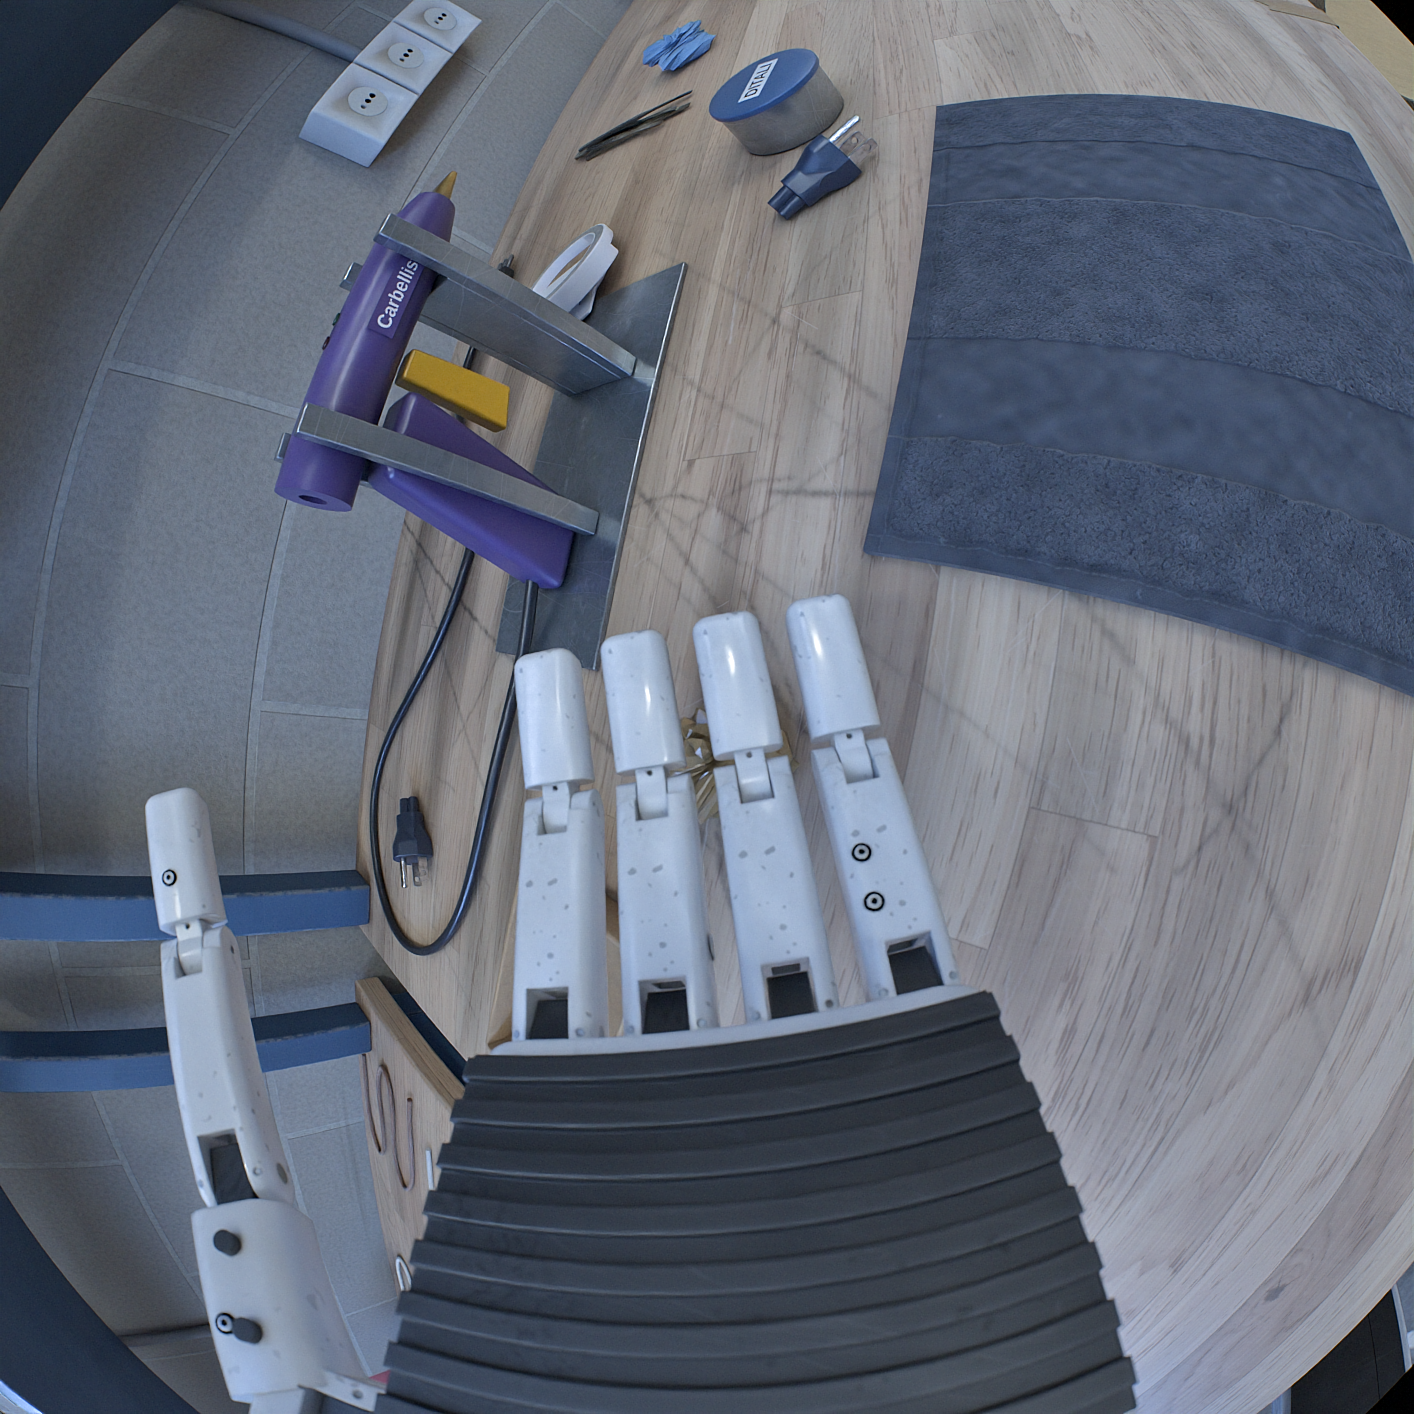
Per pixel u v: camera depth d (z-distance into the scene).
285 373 0.349
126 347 0.237
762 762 0.108
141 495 0.285
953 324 0.157
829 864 0.180
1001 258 0.144
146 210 0.197
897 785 0.098
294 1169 0.419
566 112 0.415
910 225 0.170
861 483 0.183
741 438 0.219
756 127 0.198
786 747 0.182
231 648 0.369
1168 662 0.118
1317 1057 0.069
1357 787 0.077
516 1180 0.050
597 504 0.267
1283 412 0.087
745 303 0.223
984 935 0.145
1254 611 0.099
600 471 0.268
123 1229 0.227
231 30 0.141
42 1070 0.185
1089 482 0.130
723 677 0.111
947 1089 0.051
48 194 0.116
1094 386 0.127
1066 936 0.129
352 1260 0.464
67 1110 0.224
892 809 0.095
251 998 0.399
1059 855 0.134
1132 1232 0.089
